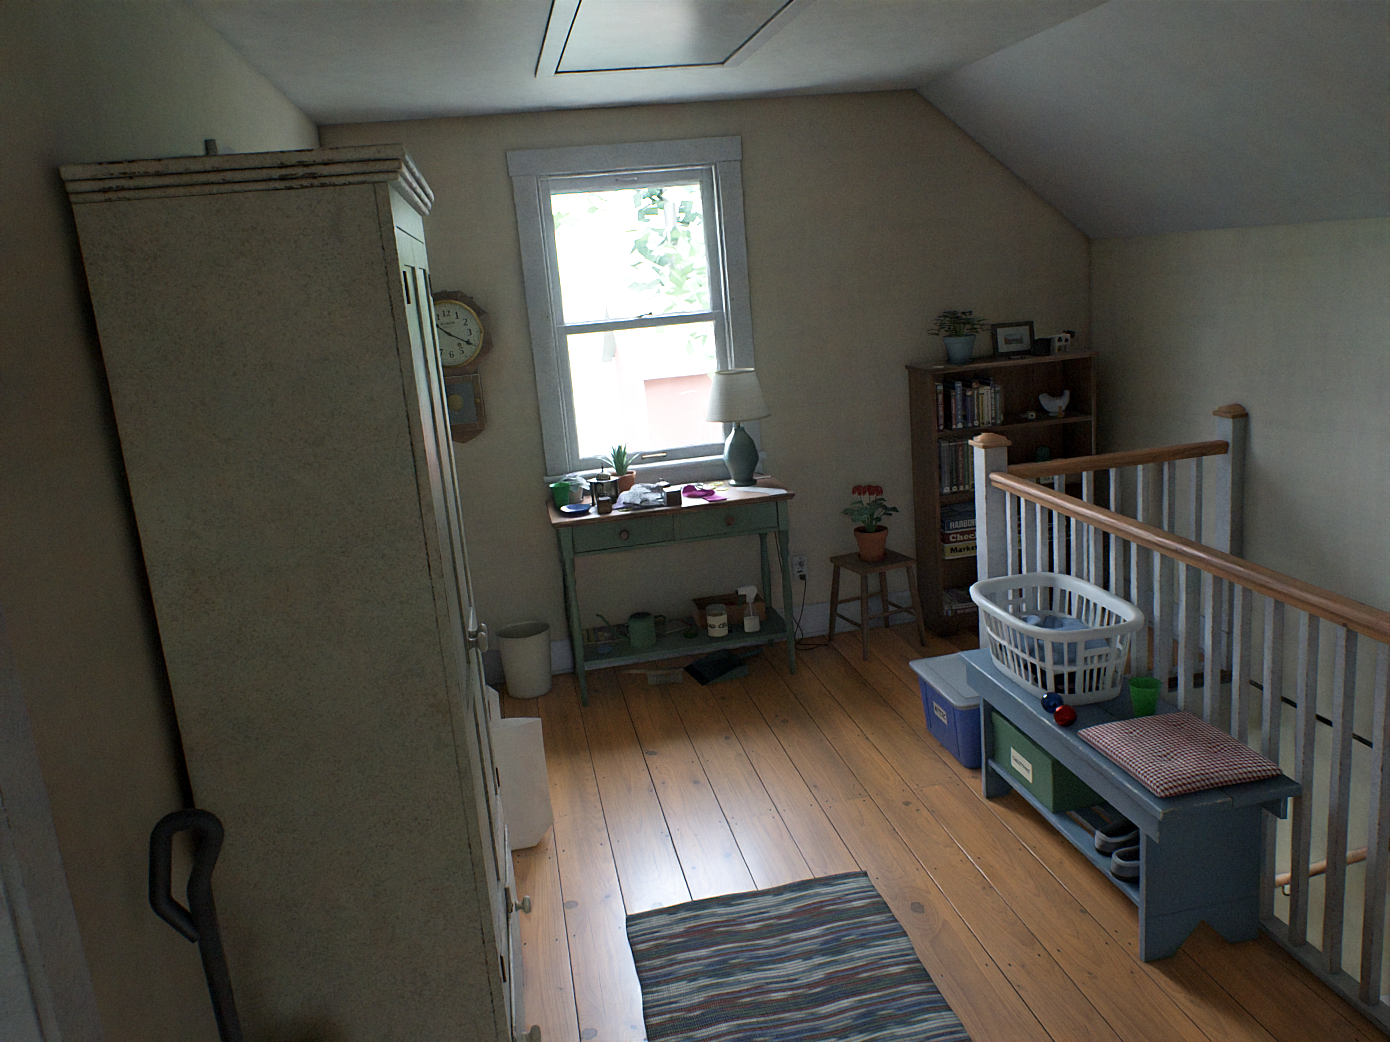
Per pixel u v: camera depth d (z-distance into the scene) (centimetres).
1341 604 234.2
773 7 291.3
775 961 277.6
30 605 128.1
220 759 170.8
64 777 131.4
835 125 469.0
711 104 457.3
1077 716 297.4
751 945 285.0
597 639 472.1
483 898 184.0
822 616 512.0
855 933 286.2
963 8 317.2
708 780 379.5
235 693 169.2
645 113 453.0
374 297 161.4
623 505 441.6
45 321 142.8
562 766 399.5
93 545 149.4
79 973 124.7
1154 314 460.0
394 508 168.2
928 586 502.8
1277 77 307.8
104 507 155.2
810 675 465.1
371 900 180.2
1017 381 505.0
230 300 157.7
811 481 499.3
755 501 445.8
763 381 485.5
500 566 479.5
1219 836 262.6
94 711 142.7
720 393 455.8
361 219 158.9
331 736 173.4
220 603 166.0
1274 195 366.2
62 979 120.3
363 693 173.0
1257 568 262.5
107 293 154.5
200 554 164.0
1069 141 425.2
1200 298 429.1
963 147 481.6
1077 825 303.3
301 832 175.6
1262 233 390.7
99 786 141.3
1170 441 460.0
